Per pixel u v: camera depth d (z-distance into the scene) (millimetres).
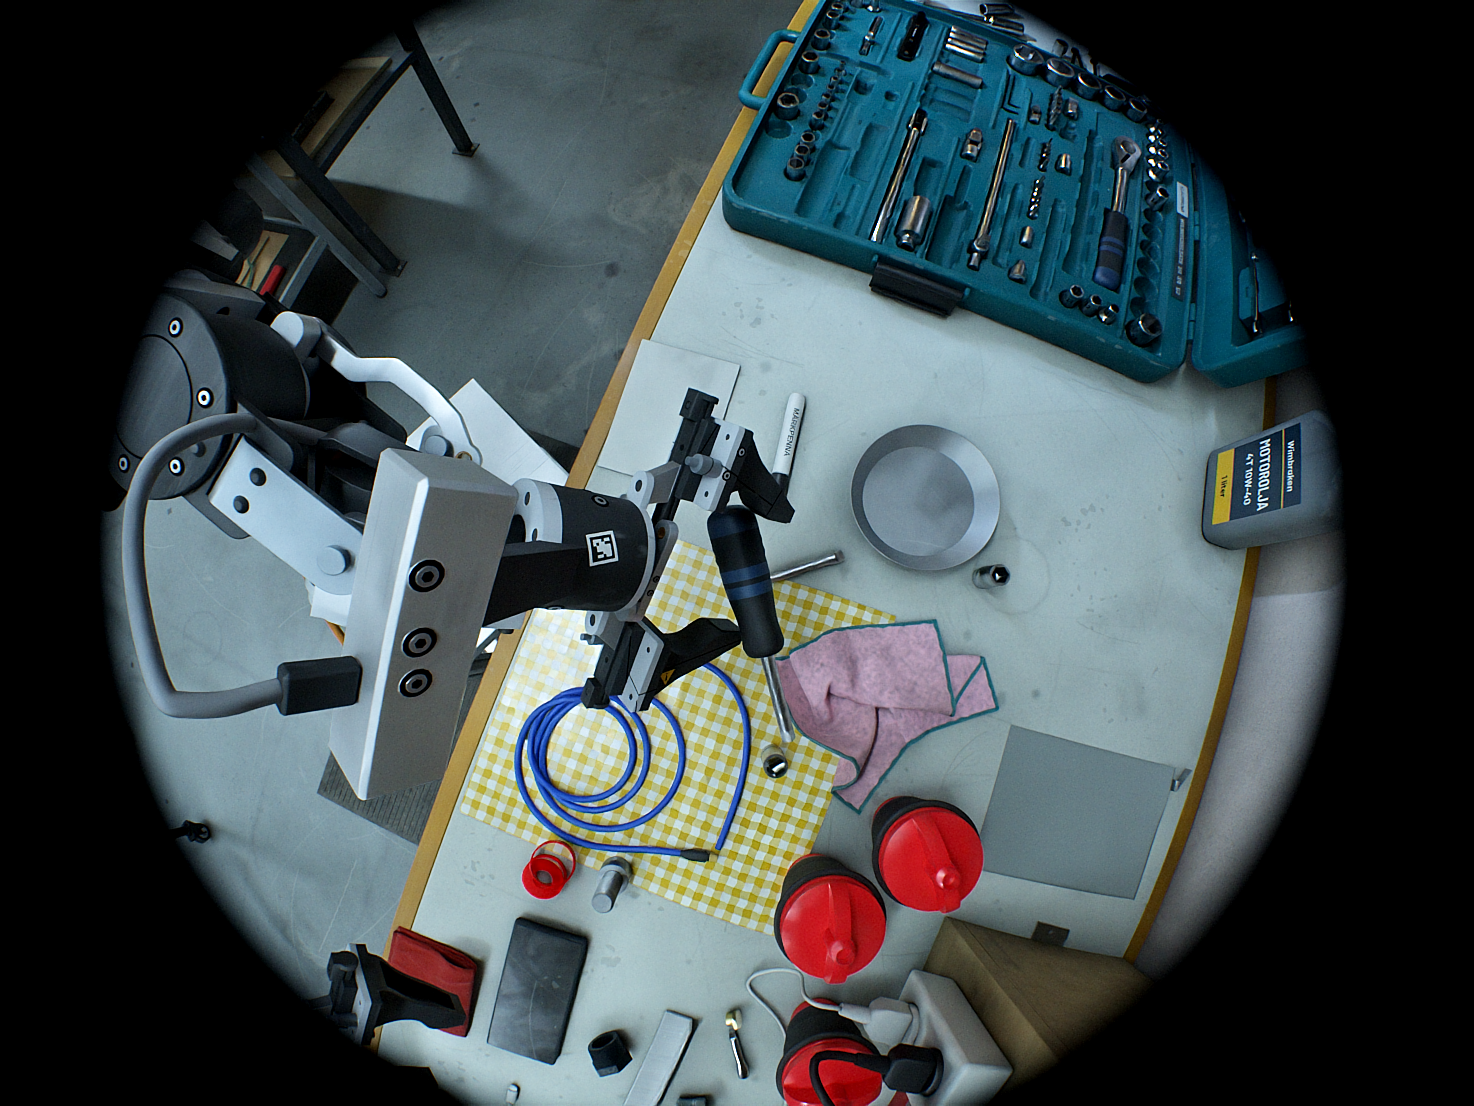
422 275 1572
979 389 569
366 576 124
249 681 1403
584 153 1631
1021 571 542
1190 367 574
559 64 1692
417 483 110
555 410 1508
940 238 579
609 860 494
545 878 501
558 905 498
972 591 539
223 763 1369
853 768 492
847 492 553
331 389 212
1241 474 497
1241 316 481
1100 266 556
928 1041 358
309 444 169
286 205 1124
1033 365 573
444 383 1521
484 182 1618
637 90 1669
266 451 146
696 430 255
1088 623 534
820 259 590
